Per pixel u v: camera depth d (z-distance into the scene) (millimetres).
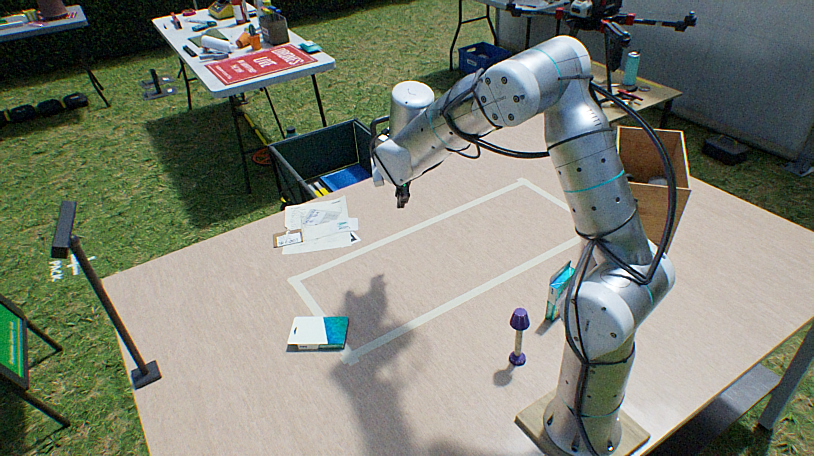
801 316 1379
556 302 1374
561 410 1083
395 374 1305
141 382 1314
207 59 3423
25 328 2280
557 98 855
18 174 3898
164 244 3128
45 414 2238
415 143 1063
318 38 6036
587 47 4497
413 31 6047
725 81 3601
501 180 1972
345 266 1635
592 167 862
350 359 1349
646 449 1118
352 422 1206
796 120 3312
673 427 1154
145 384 1319
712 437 1741
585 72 877
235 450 1168
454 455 1130
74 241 1078
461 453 1133
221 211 3369
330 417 1220
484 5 6672
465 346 1361
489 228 1746
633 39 4091
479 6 6693
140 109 4718
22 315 2323
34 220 3406
